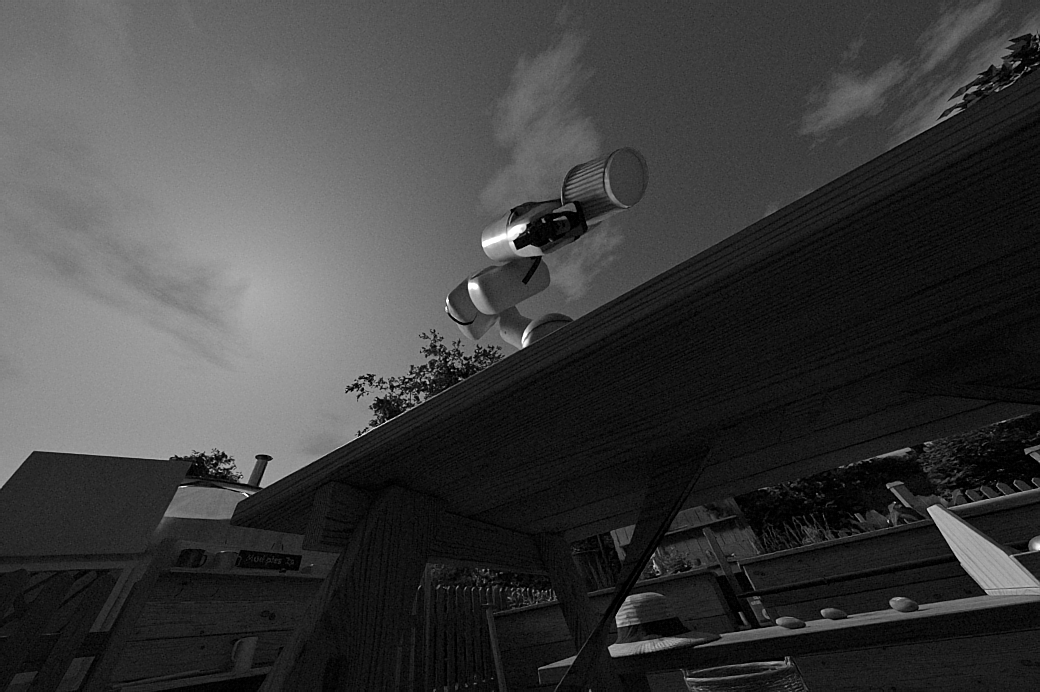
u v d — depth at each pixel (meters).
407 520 0.410
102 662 1.190
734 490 0.681
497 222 0.506
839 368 0.351
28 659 1.118
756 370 0.331
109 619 2.085
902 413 0.476
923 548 1.697
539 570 0.698
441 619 2.598
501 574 6.929
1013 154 0.189
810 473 0.660
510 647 2.518
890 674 1.564
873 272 0.246
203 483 4.642
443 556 0.481
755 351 0.305
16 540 2.059
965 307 0.297
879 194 0.198
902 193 0.198
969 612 0.566
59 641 1.171
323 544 0.348
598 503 0.617
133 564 2.268
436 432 0.338
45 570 2.064
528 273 0.556
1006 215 0.222
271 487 0.438
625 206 0.291
